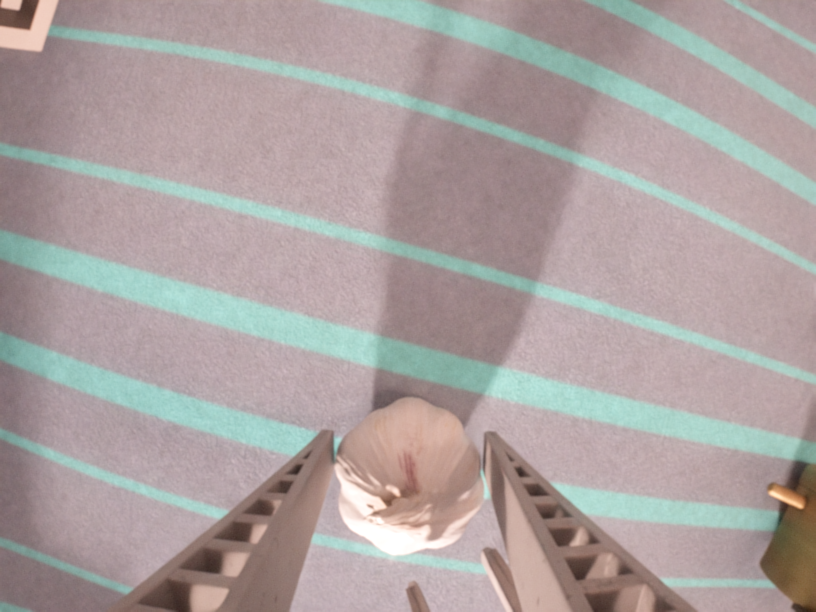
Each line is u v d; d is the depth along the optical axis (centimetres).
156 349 16.5
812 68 18.5
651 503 18.8
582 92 17.4
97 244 16.1
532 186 17.5
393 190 17.0
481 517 18.1
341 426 17.3
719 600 19.8
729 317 18.7
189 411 16.8
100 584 16.8
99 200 16.0
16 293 15.8
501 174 17.3
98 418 16.4
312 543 17.5
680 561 19.3
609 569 7.6
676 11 17.6
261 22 16.1
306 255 16.9
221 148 16.3
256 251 16.7
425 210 17.1
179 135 16.1
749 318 18.8
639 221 18.0
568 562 7.7
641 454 18.6
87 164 15.8
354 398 17.3
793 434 19.5
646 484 18.7
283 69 16.3
